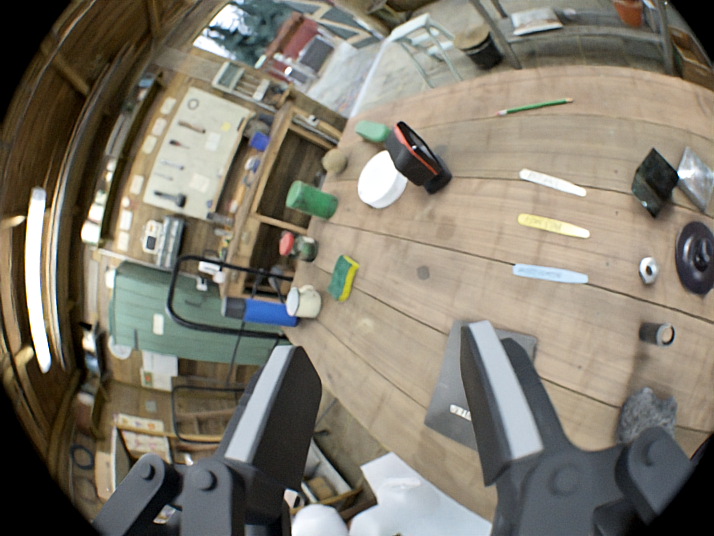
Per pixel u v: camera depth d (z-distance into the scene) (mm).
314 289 711
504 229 378
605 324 220
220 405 2109
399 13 2400
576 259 276
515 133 386
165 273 1688
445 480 310
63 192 649
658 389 116
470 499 258
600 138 254
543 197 332
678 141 122
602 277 239
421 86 1881
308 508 324
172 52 1229
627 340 186
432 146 544
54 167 536
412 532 422
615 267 225
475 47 1168
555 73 317
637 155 199
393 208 597
